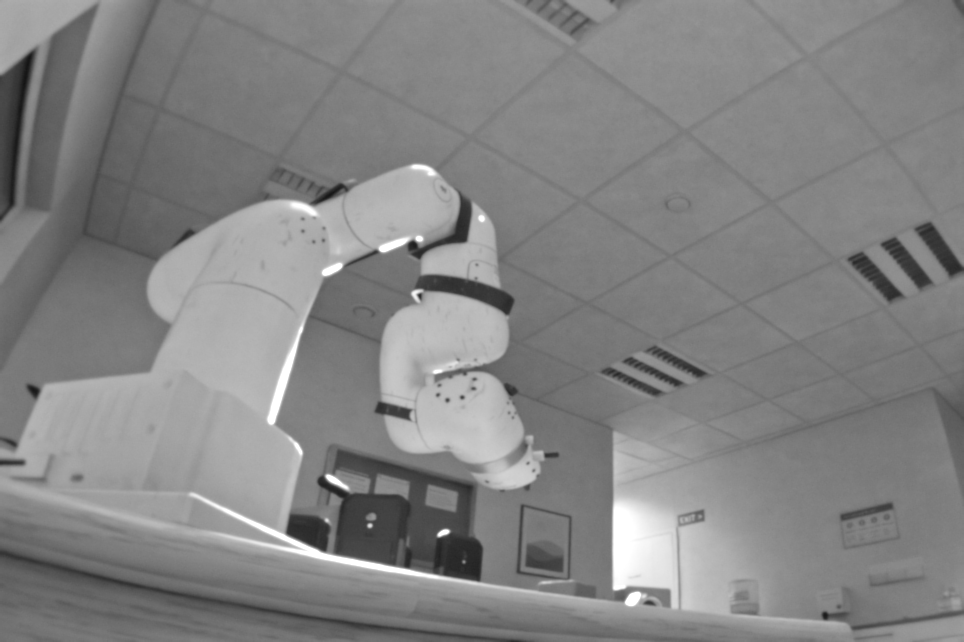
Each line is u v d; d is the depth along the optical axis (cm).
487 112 217.9
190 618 20.3
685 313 346.9
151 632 19.1
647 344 379.8
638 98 209.5
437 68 196.9
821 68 187.8
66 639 16.8
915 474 404.5
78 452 23.1
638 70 197.2
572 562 420.6
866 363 389.8
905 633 331.5
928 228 267.2
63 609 17.2
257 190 253.3
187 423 24.6
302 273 36.8
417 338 58.1
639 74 199.0
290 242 36.1
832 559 430.2
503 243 294.3
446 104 213.7
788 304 333.3
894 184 239.9
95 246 273.2
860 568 410.3
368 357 373.4
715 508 531.7
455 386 56.3
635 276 316.2
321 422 336.2
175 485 23.6
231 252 34.0
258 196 262.0
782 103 206.3
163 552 15.7
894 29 166.1
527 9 173.1
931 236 270.2
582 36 185.5
